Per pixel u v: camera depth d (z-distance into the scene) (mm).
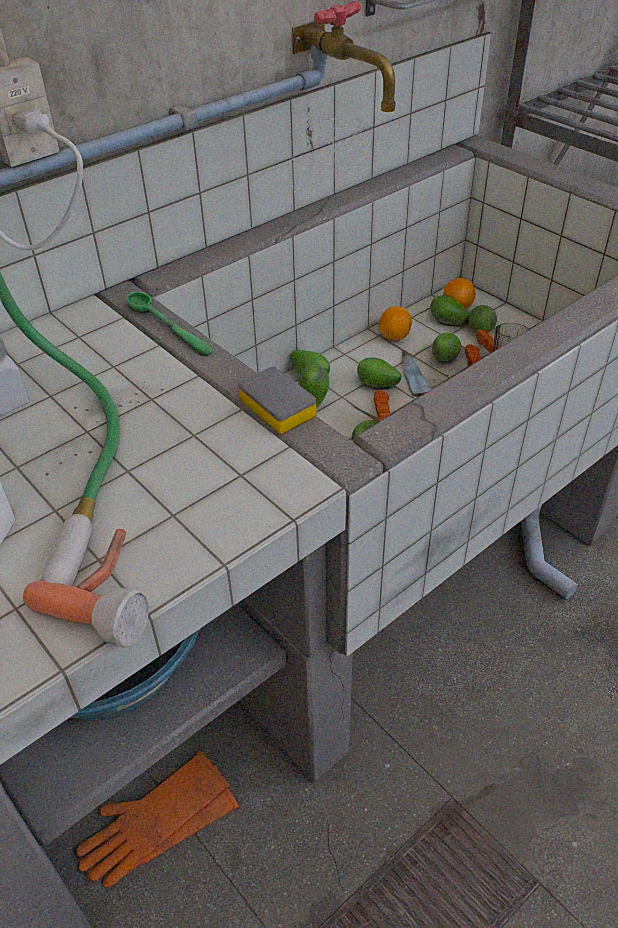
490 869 1406
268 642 1286
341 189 1541
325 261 1536
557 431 1307
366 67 1439
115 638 780
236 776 1537
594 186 1539
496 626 1770
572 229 1579
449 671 1691
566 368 1201
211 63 1231
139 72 1162
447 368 1630
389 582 1181
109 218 1241
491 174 1666
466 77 1610
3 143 1056
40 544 915
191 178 1302
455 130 1672
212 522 934
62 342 1202
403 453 1020
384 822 1468
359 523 1026
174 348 1185
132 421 1067
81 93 1122
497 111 1748
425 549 1205
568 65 1830
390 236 1625
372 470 996
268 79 1314
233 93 1284
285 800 1501
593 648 1724
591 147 1617
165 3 1134
